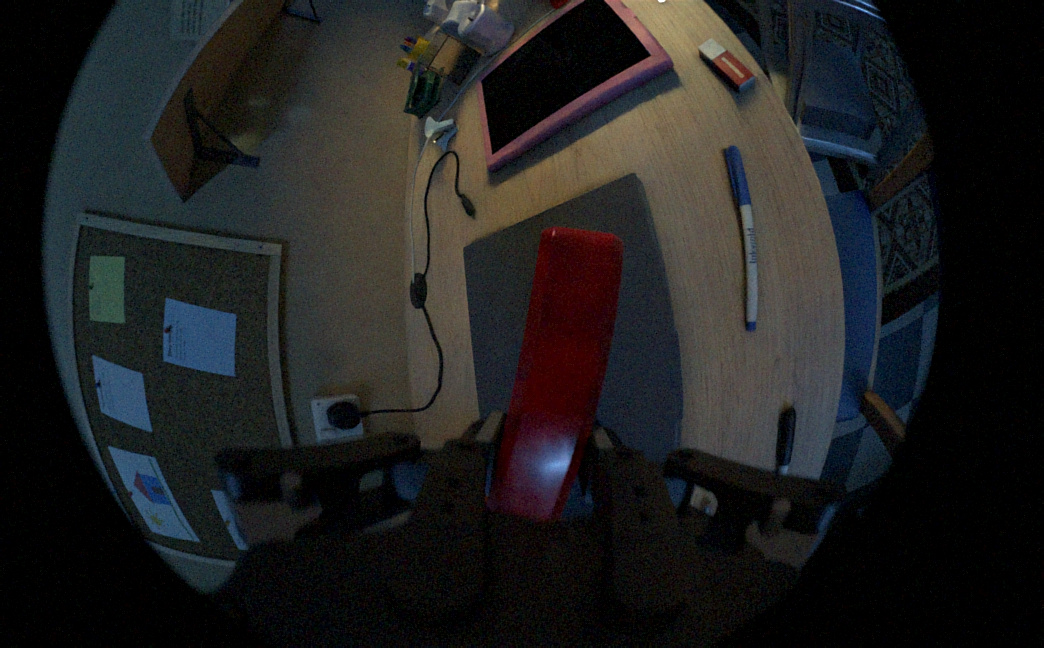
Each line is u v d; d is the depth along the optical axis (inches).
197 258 10.43
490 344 11.88
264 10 11.26
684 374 6.83
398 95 24.92
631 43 8.32
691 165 7.40
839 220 7.71
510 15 15.41
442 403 15.68
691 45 6.98
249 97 14.00
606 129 9.89
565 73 10.74
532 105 12.06
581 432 2.97
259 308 13.11
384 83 23.89
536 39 12.30
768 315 5.16
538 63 12.03
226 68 10.33
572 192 10.87
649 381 6.85
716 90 6.52
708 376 6.23
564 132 11.41
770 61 16.43
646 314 7.31
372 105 22.54
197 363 8.98
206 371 9.33
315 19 18.28
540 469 2.96
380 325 19.42
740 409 5.15
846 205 7.15
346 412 14.04
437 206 18.35
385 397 18.09
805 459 2.63
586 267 3.43
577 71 10.27
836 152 11.71
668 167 8.01
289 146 16.55
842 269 7.41
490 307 12.15
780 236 5.10
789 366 4.28
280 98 16.06
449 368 15.48
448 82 20.12
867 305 5.22
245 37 10.82
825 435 2.38
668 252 7.86
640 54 8.07
